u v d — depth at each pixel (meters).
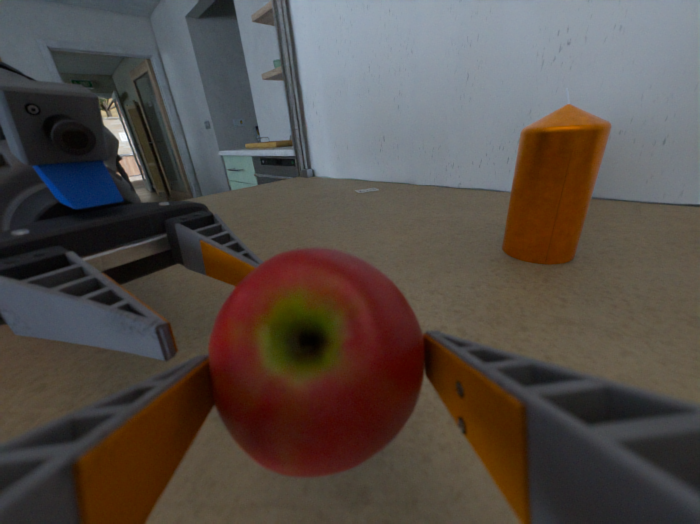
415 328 0.081
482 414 0.060
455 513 0.115
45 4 3.033
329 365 0.070
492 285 0.267
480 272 0.291
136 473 0.054
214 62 3.198
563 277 0.270
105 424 0.051
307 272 0.079
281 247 0.400
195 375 0.079
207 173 4.032
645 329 0.199
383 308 0.076
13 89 0.125
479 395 0.061
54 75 3.186
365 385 0.067
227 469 0.136
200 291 0.301
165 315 0.264
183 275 0.341
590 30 0.441
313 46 0.834
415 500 0.119
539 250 0.292
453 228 0.416
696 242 0.314
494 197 0.557
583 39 0.449
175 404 0.068
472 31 0.540
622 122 0.450
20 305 0.112
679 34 0.382
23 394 0.190
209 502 0.125
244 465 0.138
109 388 0.189
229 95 3.386
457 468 0.129
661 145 0.426
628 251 0.308
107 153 0.165
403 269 0.310
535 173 0.271
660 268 0.271
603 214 0.420
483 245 0.352
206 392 0.085
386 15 0.648
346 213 0.536
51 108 0.137
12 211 0.161
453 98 0.611
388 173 0.795
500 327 0.213
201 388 0.082
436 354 0.085
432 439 0.142
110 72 6.022
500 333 0.207
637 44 0.414
